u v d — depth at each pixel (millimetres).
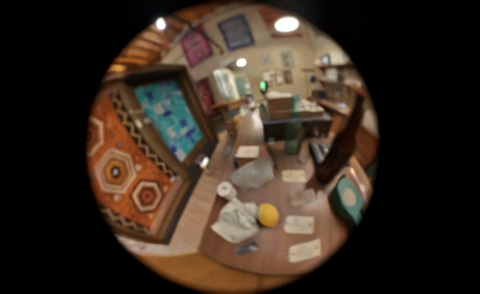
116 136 370
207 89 2261
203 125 2175
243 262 91
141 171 645
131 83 486
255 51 1329
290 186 226
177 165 1376
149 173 744
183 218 932
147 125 854
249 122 718
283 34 708
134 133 588
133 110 573
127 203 363
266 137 423
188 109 1837
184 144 1723
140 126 638
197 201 1157
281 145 387
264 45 1138
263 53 1318
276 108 342
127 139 503
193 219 909
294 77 1505
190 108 1890
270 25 608
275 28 640
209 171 1486
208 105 2591
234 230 155
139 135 654
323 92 1076
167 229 702
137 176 583
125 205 330
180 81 1410
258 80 1909
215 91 2421
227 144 2216
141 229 365
